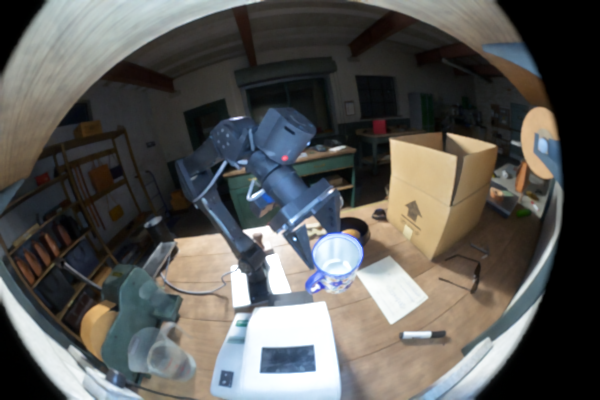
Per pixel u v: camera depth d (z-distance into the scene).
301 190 0.239
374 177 3.058
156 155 3.287
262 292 0.446
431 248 0.367
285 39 2.381
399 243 0.498
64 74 0.053
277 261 0.570
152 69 2.073
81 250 1.008
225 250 0.702
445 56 1.678
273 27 1.899
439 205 0.333
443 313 0.204
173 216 3.292
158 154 3.367
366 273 0.437
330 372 0.141
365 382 0.155
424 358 0.135
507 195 0.293
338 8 1.365
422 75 2.793
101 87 1.590
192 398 0.151
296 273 0.521
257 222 2.120
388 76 2.993
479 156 0.226
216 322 0.381
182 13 0.082
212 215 0.434
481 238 0.300
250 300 0.424
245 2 0.091
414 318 0.243
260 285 0.472
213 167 3.764
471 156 0.224
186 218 3.083
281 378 0.147
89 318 0.164
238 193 1.955
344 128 3.466
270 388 0.132
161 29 0.091
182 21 0.093
